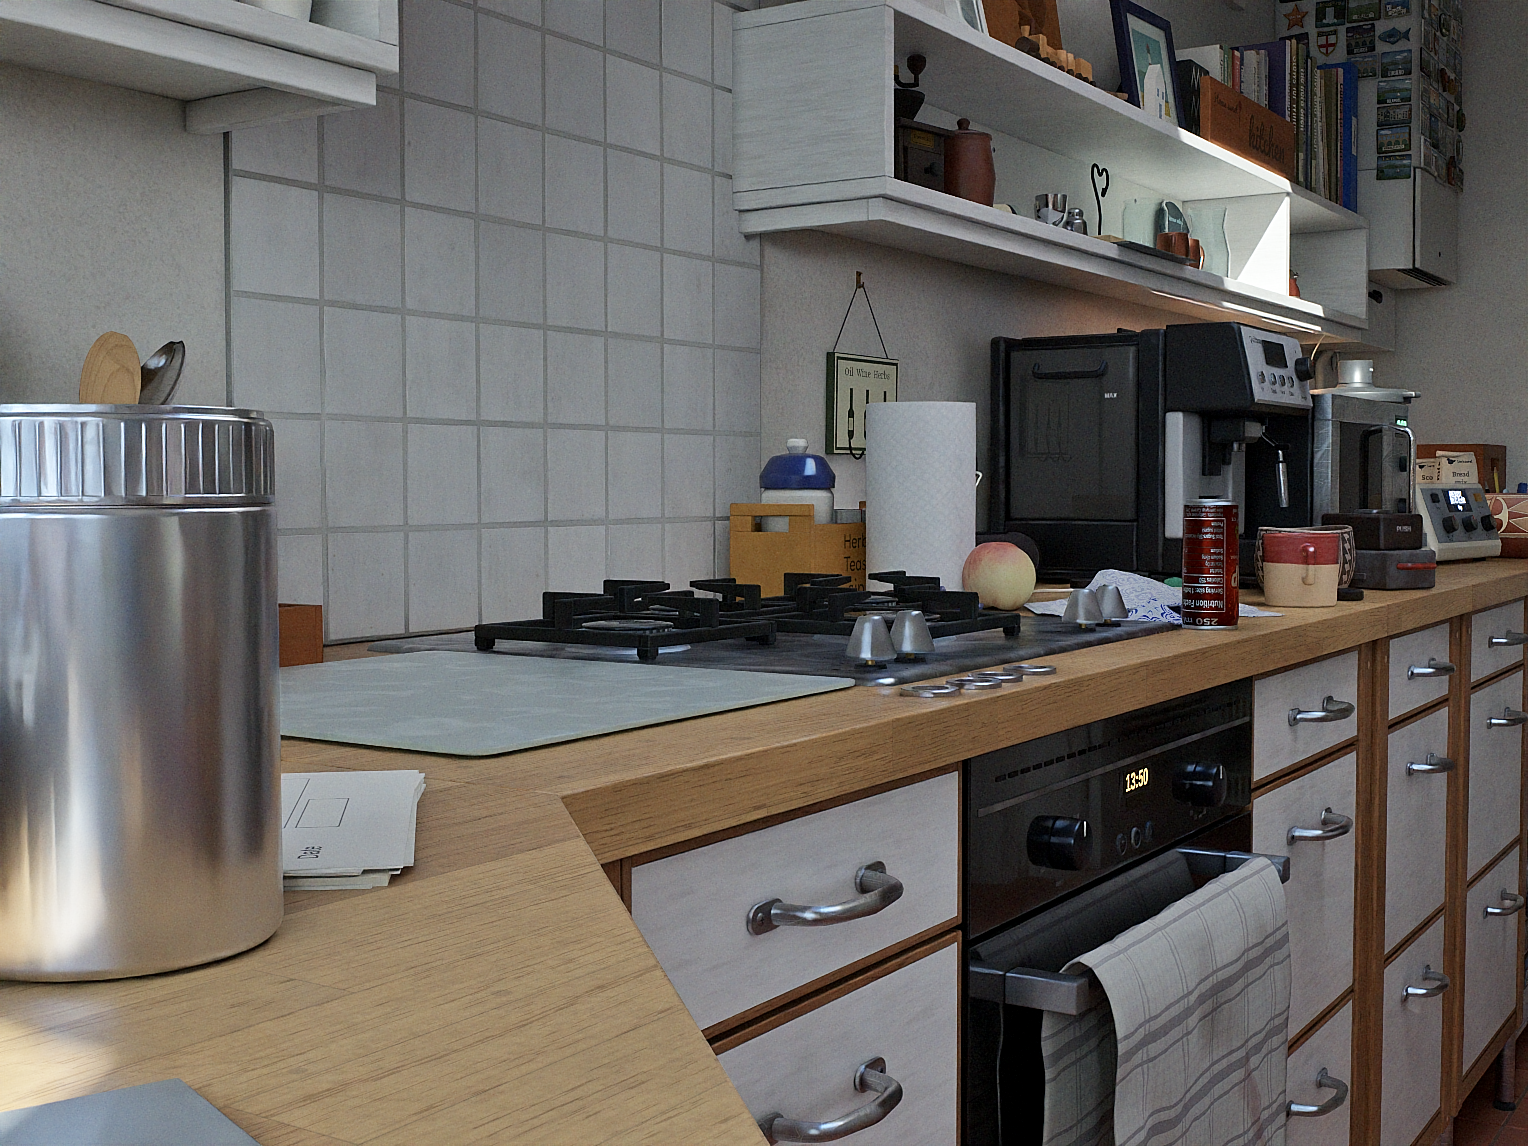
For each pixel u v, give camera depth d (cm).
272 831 53.3
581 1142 37.2
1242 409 230.9
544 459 176.6
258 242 145.5
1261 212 317.2
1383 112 360.4
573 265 179.6
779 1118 97.7
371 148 155.8
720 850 93.1
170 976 49.8
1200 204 323.3
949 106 243.2
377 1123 38.3
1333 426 258.3
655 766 87.3
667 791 86.4
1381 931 209.7
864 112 193.2
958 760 112.7
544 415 176.4
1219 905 141.9
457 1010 46.7
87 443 48.2
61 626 48.2
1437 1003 237.9
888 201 195.1
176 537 49.5
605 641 135.6
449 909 57.8
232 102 136.5
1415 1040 227.6
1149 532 237.9
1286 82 318.3
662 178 192.0
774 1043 97.9
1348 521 234.5
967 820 117.2
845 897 104.1
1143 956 127.7
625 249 186.7
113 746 48.7
